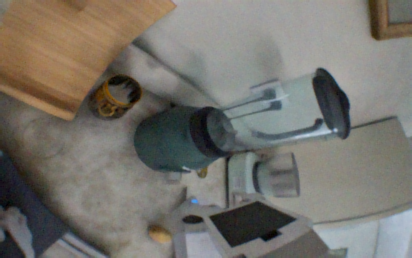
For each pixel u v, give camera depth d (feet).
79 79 0.617
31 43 0.305
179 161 0.885
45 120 0.564
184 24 0.750
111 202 0.758
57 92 0.613
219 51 0.975
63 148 0.630
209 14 0.683
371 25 0.486
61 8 0.252
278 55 0.975
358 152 1.953
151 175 1.086
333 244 5.780
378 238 3.900
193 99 1.449
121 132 0.992
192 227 0.210
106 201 0.735
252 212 0.185
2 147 0.307
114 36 0.491
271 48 0.918
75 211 0.550
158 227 0.867
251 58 1.027
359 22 0.515
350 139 2.127
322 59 0.941
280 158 1.778
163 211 1.040
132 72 1.059
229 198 1.747
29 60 0.371
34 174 0.439
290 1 0.535
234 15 0.686
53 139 0.589
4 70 0.284
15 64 0.329
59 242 0.327
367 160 1.797
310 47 0.854
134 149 1.041
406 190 1.076
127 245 0.680
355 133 2.101
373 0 0.269
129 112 1.090
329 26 0.639
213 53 0.994
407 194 1.028
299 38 0.796
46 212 0.359
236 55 1.007
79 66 0.553
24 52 0.316
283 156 1.789
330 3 0.466
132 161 0.997
